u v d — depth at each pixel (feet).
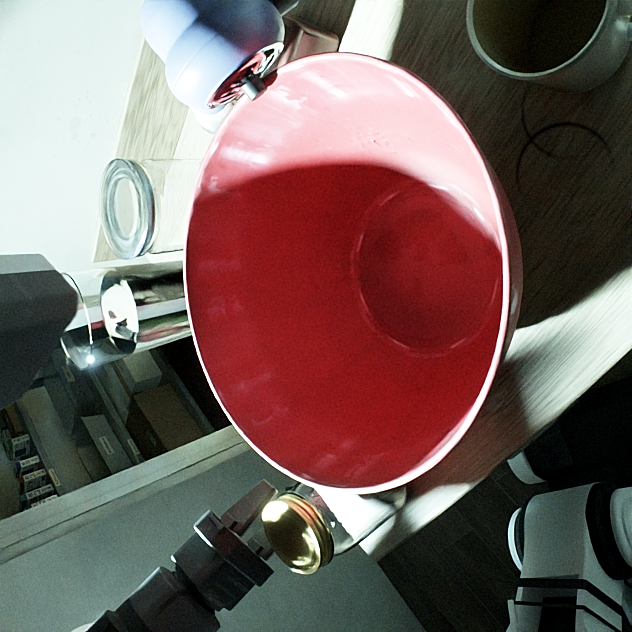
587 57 0.799
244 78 1.000
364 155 1.351
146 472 5.453
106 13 1.552
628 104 0.986
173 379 7.558
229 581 1.532
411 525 1.656
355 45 1.431
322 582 5.430
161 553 4.783
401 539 1.700
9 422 6.161
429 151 1.242
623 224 1.048
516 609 2.017
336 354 1.498
